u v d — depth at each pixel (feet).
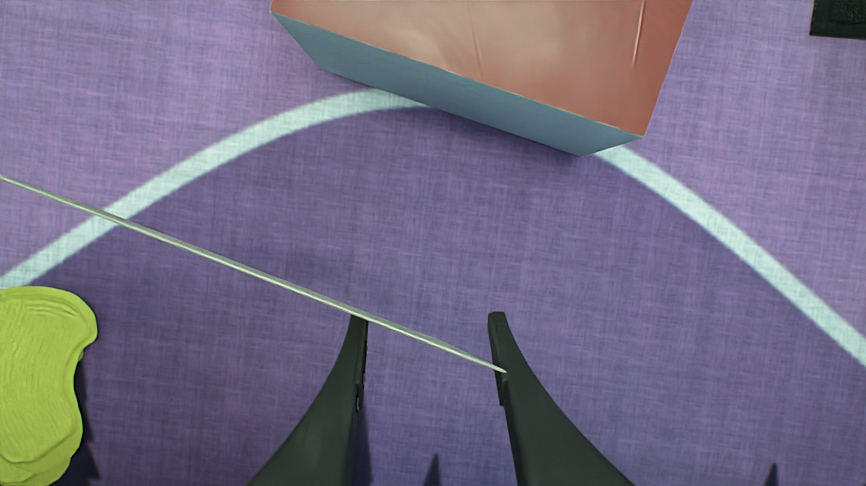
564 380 1.004
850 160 0.971
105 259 1.000
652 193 0.979
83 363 1.014
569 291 0.993
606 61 0.676
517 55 0.677
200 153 0.986
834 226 0.979
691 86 0.966
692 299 0.991
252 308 1.003
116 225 0.996
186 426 1.019
